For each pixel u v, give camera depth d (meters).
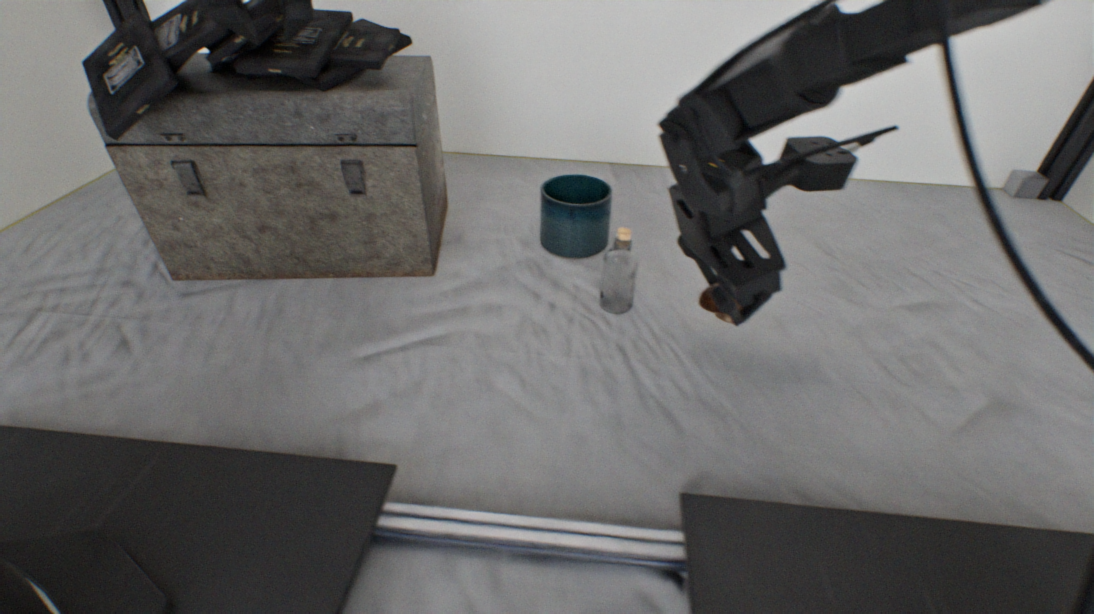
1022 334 0.624
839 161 0.419
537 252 0.733
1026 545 0.389
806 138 0.446
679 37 0.847
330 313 0.616
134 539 0.373
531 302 0.644
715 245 0.451
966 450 0.489
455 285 0.667
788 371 0.563
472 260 0.713
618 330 0.608
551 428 0.494
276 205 0.604
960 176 0.939
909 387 0.550
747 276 0.417
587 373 0.552
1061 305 0.672
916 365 0.576
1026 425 0.514
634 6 0.827
